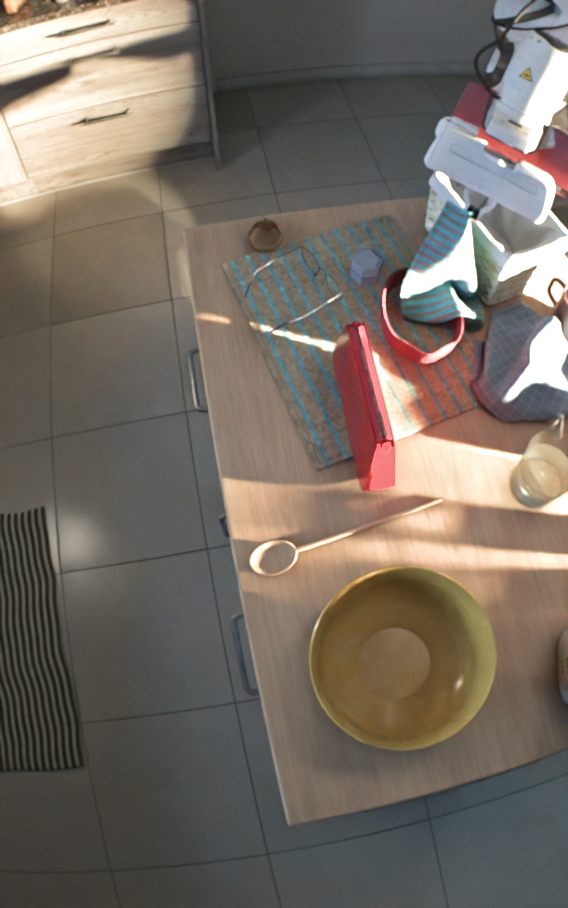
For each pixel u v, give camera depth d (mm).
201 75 2028
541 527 932
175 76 2006
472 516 940
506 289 1070
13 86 1841
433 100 2700
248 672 1696
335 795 778
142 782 1561
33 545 1823
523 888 1417
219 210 2370
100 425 1996
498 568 907
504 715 819
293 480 962
